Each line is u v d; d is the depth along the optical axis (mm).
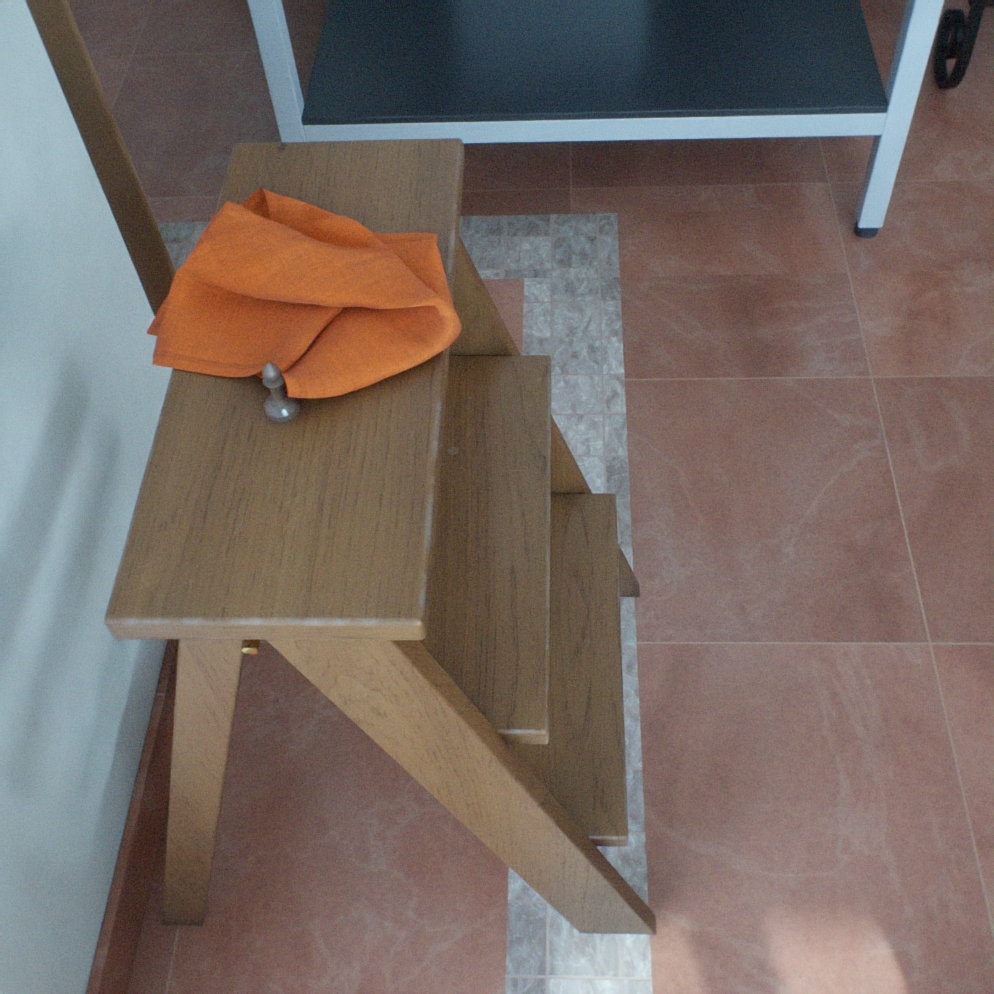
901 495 1417
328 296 746
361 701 730
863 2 2072
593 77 1592
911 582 1342
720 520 1409
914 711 1245
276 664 1322
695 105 1541
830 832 1171
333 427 710
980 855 1149
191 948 1136
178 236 1786
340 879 1169
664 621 1329
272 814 1214
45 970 967
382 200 839
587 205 1777
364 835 1195
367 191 846
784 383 1537
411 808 1210
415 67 1630
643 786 1211
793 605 1332
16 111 927
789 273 1663
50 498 982
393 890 1159
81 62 1136
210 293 778
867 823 1174
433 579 886
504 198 1798
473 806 866
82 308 1050
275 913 1152
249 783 1237
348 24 1706
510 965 1110
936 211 1726
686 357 1575
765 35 1631
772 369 1553
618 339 1602
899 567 1355
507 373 1011
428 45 1661
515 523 914
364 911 1149
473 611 867
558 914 1136
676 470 1459
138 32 2142
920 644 1293
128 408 1158
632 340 1600
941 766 1206
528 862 963
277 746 1261
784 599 1338
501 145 1879
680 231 1730
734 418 1505
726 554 1379
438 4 1726
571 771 1006
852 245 1691
